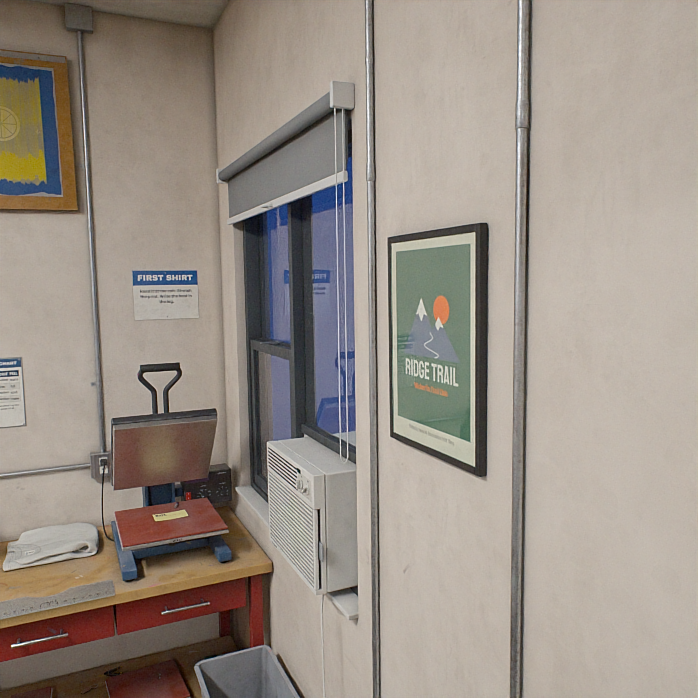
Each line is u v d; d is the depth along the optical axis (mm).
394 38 1346
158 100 2728
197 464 2595
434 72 1214
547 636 1008
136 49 2674
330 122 1634
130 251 2732
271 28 2072
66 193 2576
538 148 966
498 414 1092
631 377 831
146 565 2370
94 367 2711
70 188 2580
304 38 1813
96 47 2610
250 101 2333
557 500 970
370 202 1459
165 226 2784
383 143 1416
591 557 913
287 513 1940
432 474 1302
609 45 834
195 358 2889
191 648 2871
